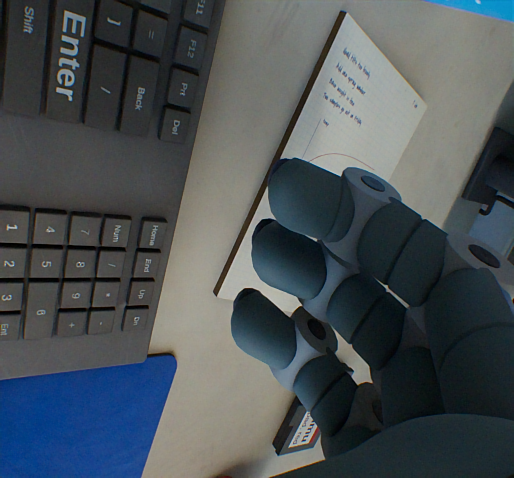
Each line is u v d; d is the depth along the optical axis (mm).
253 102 303
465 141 489
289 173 154
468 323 115
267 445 537
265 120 316
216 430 457
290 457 590
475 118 480
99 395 335
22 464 322
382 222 151
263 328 184
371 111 366
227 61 278
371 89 355
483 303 118
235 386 442
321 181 154
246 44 280
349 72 333
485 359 103
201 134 290
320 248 180
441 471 58
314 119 333
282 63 303
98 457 365
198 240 329
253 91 299
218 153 305
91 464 364
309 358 187
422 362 150
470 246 143
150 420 383
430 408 134
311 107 326
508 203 533
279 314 189
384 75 356
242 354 425
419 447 63
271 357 188
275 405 505
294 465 609
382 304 170
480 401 97
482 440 64
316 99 325
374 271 157
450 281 132
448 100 436
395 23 348
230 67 281
